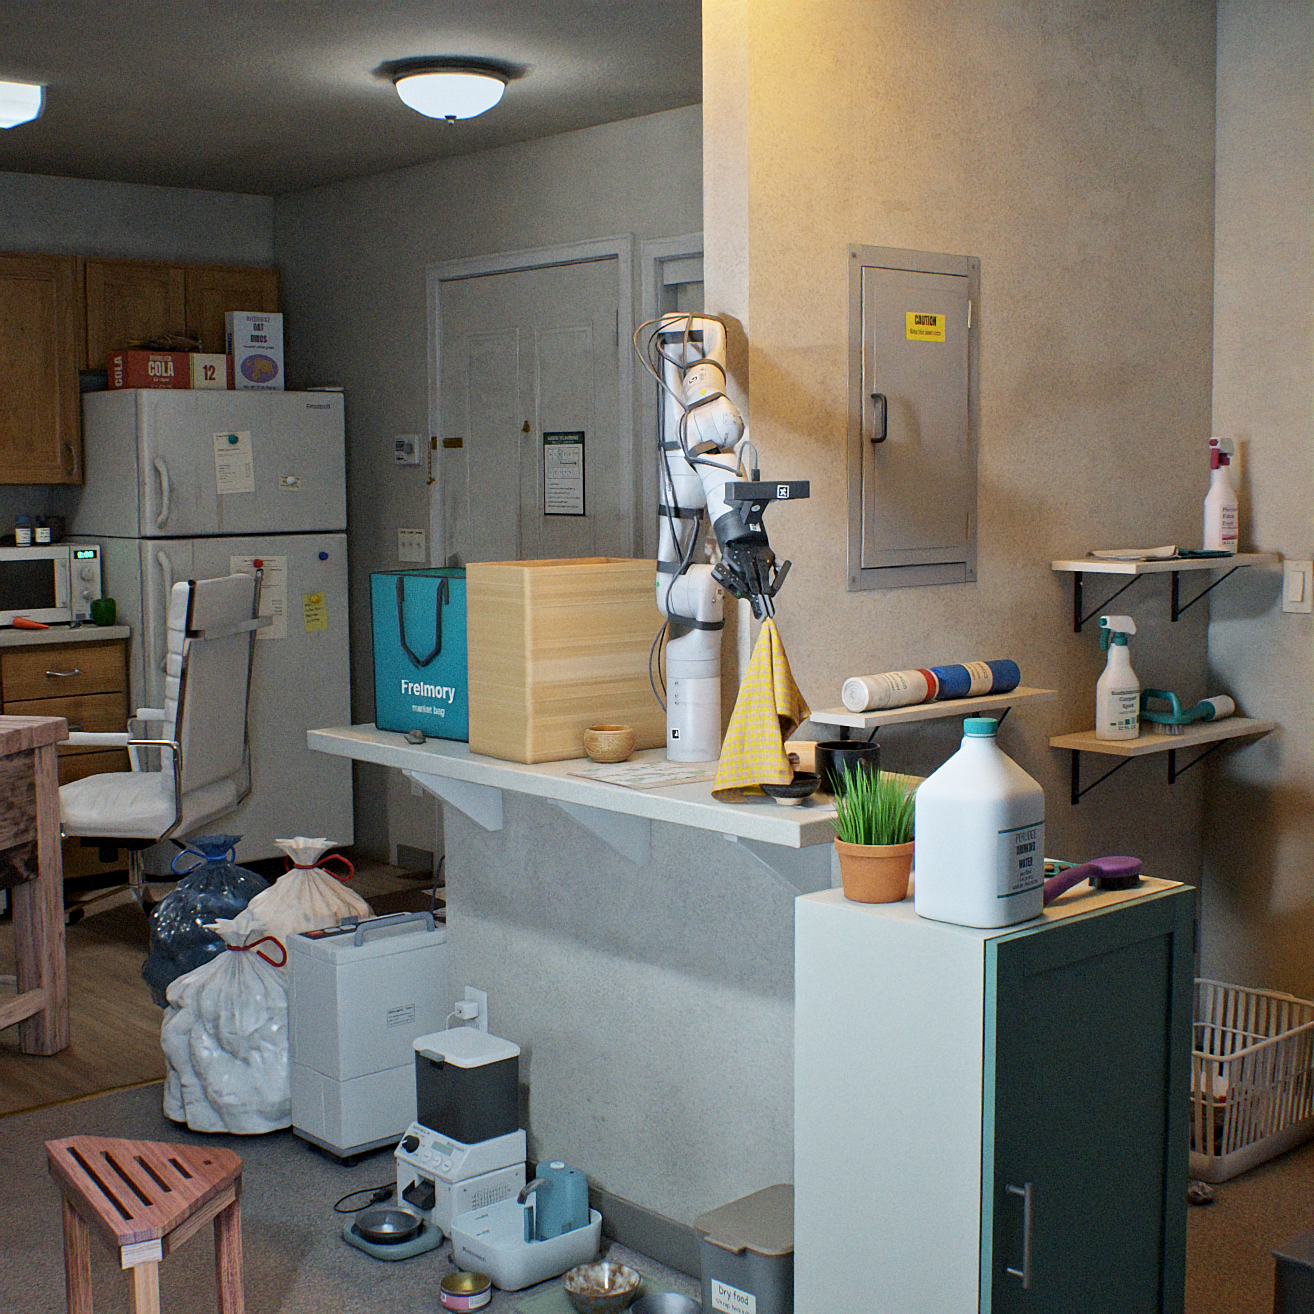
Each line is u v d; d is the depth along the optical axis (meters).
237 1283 2.828
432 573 3.672
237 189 6.849
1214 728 3.943
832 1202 2.599
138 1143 2.875
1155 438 4.023
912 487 3.486
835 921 2.558
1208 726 3.974
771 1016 3.109
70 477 6.235
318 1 4.092
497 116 5.478
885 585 3.463
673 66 4.807
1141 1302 2.652
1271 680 4.102
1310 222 3.955
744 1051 3.164
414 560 6.506
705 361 3.021
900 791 2.636
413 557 6.510
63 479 6.219
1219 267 4.125
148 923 5.492
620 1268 3.226
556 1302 3.181
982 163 3.577
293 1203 3.627
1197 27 4.034
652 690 3.311
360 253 6.636
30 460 6.146
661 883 3.292
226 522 6.175
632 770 3.061
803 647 3.334
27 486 6.484
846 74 3.311
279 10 4.168
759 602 2.759
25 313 6.093
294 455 6.329
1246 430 4.105
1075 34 3.746
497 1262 3.219
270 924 4.454
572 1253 3.293
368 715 6.801
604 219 5.648
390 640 3.540
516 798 3.588
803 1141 2.633
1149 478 4.018
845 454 3.374
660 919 3.301
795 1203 2.654
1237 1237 3.422
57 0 4.041
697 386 2.957
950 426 3.547
